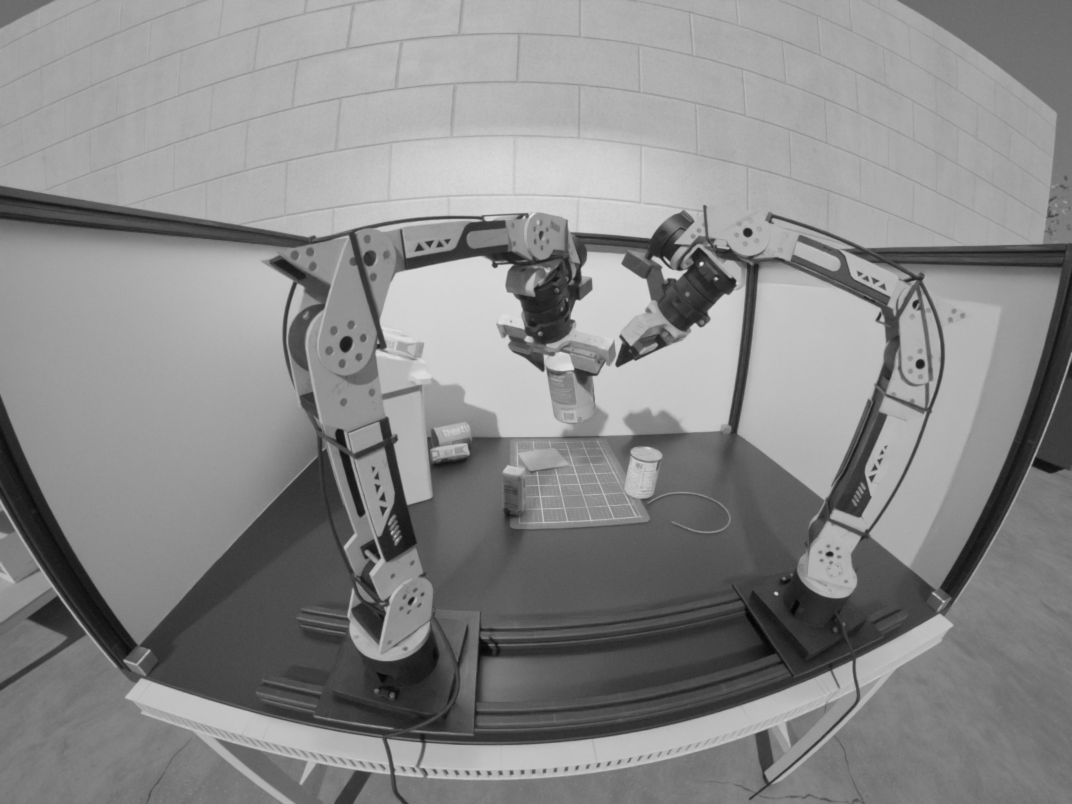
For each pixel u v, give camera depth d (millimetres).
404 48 836
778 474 888
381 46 825
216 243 491
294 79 824
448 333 1036
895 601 404
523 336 540
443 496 800
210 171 880
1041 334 266
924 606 375
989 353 346
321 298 260
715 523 702
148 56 688
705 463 974
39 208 174
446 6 797
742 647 398
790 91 919
